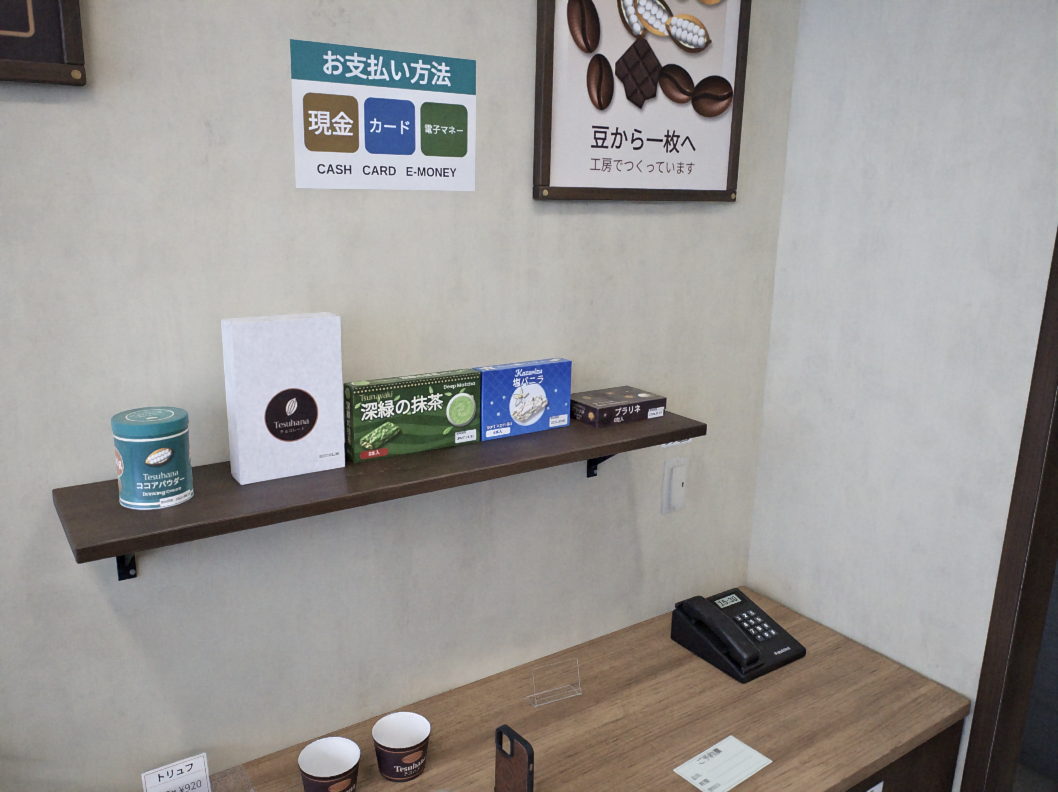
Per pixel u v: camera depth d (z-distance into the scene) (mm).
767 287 1836
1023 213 1406
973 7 1431
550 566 1650
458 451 1306
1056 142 1351
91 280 1088
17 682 1141
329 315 1173
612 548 1737
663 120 1552
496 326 1458
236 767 1347
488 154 1378
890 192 1597
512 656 1644
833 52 1659
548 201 1464
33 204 1034
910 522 1645
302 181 1215
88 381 1112
